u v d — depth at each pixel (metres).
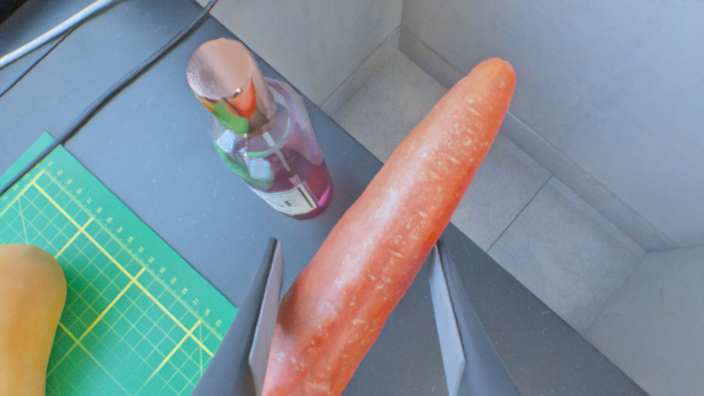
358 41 0.744
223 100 0.127
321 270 0.150
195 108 0.307
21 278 0.234
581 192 0.822
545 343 0.269
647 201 0.705
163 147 0.302
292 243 0.286
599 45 0.532
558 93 0.659
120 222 0.290
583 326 0.795
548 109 0.708
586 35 0.535
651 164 0.630
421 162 0.139
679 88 0.496
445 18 0.718
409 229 0.141
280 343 0.150
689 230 0.683
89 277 0.284
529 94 0.713
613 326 0.725
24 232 0.291
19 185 0.298
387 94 0.895
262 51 0.540
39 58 0.319
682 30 0.441
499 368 0.113
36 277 0.241
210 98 0.126
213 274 0.284
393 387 0.267
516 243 0.828
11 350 0.234
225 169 0.297
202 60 0.128
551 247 0.824
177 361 0.272
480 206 0.844
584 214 0.834
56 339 0.277
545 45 0.600
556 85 0.648
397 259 0.142
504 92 0.139
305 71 0.668
